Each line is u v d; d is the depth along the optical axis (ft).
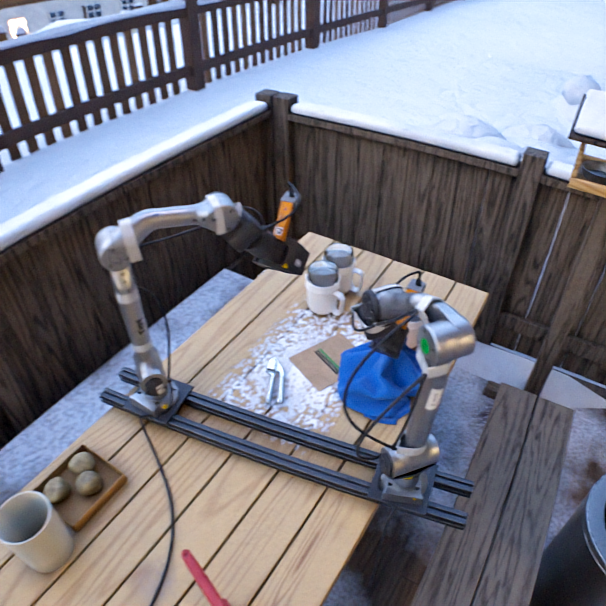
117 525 3.331
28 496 2.997
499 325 7.695
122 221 3.028
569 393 7.322
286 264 3.944
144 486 3.612
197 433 3.855
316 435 3.871
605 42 26.284
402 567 5.471
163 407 3.961
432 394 2.749
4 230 4.563
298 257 4.007
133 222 3.033
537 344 7.632
